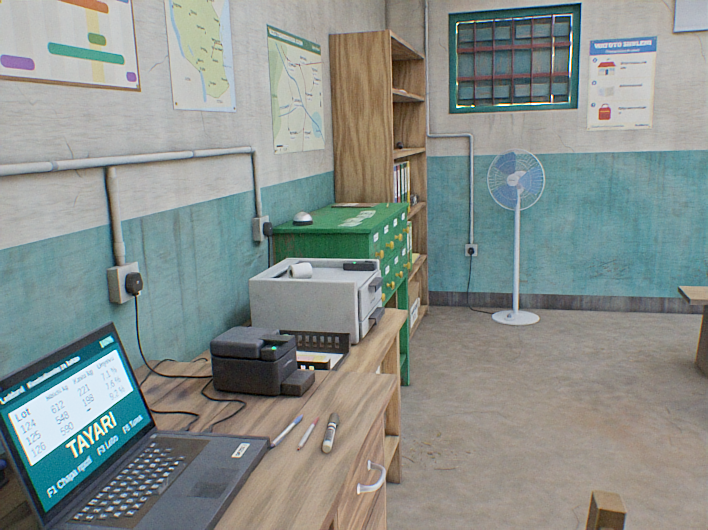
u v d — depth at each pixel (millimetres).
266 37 2487
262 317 2084
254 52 2378
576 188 4553
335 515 1156
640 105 4344
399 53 4016
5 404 942
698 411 3014
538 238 4686
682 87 4263
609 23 4293
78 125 1439
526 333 4233
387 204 3180
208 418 1358
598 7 4289
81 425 1072
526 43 4563
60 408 1040
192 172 1943
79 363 1113
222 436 1227
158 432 1253
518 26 4531
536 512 2271
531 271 4746
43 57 1328
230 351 1462
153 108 1731
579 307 4714
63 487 996
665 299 4557
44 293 1344
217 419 1352
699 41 4186
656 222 4469
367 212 2937
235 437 1221
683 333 4124
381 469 1384
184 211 1900
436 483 2479
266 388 1451
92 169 1489
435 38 4582
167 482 1067
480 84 4695
